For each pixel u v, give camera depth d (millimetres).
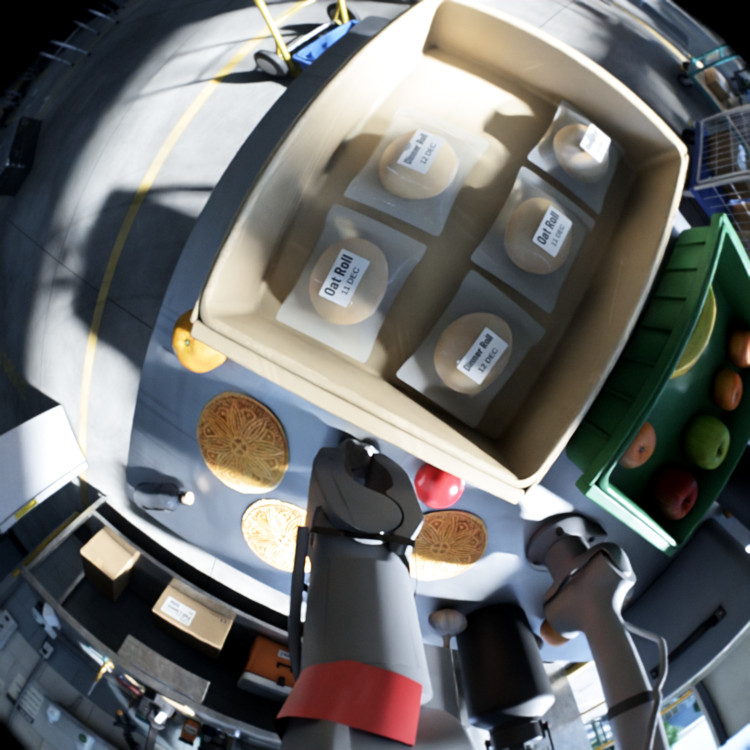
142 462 352
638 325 283
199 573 1593
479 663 330
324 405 219
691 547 384
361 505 194
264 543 379
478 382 245
